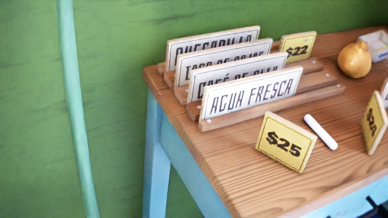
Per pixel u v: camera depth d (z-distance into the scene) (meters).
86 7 0.674
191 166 0.771
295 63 0.852
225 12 0.820
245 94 0.712
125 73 0.804
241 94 0.708
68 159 0.876
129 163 0.976
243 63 0.729
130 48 0.772
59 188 0.919
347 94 0.828
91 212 0.760
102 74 0.779
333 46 0.955
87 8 0.676
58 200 0.943
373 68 0.913
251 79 0.695
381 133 0.675
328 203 0.652
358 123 0.768
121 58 0.777
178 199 1.169
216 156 0.667
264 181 0.642
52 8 0.644
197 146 0.678
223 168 0.651
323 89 0.801
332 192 0.640
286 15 0.902
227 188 0.624
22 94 0.719
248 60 0.732
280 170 0.662
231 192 0.620
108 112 0.846
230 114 0.717
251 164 0.664
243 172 0.650
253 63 0.741
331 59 0.913
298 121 0.750
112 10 0.702
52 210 0.955
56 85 0.744
